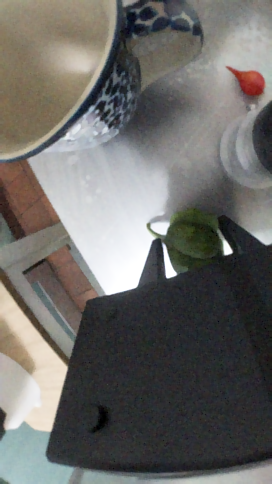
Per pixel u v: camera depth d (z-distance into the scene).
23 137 0.098
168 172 0.140
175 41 0.076
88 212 0.164
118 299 0.067
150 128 0.133
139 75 0.092
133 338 0.052
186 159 0.134
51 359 0.322
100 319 0.063
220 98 0.115
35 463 0.656
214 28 0.098
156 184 0.145
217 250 0.109
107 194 0.156
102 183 0.154
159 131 0.132
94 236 0.170
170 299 0.058
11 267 0.319
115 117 0.090
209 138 0.126
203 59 0.108
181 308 0.054
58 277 1.335
